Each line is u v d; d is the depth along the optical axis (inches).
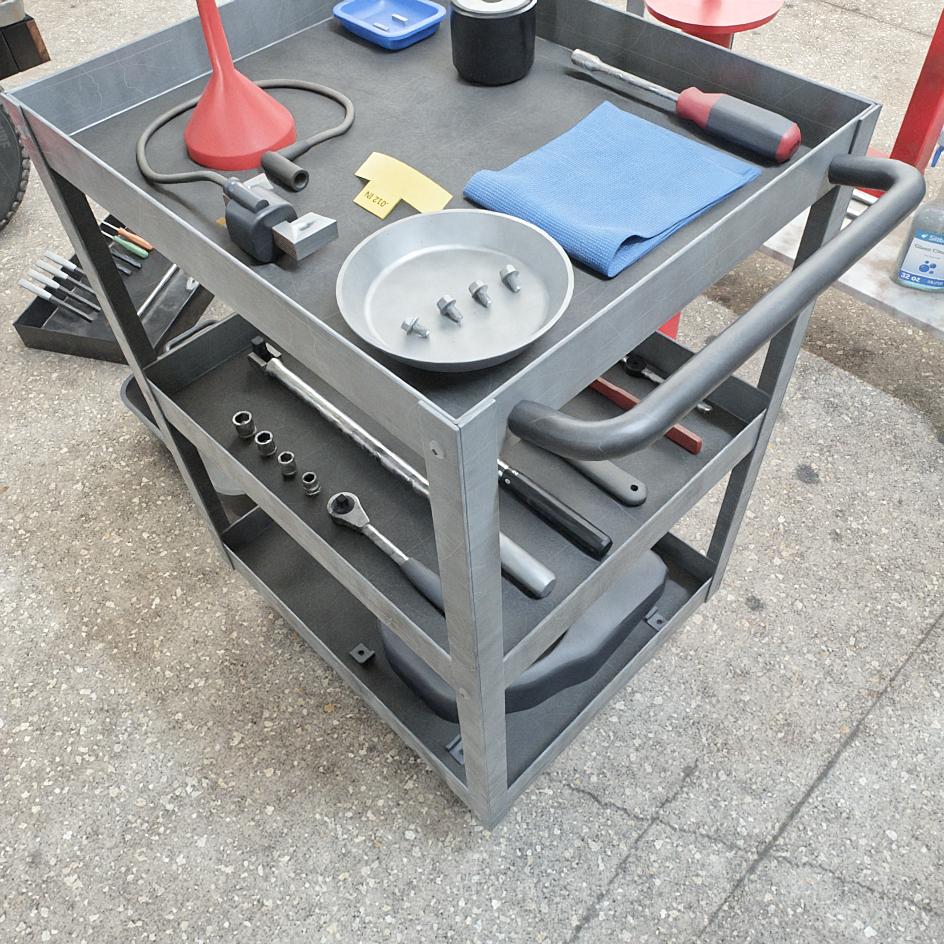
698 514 54.63
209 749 46.35
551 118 29.07
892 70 87.96
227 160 27.57
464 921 40.65
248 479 33.67
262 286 21.26
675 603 45.20
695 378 18.64
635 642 43.90
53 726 47.51
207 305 68.98
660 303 21.86
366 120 29.46
